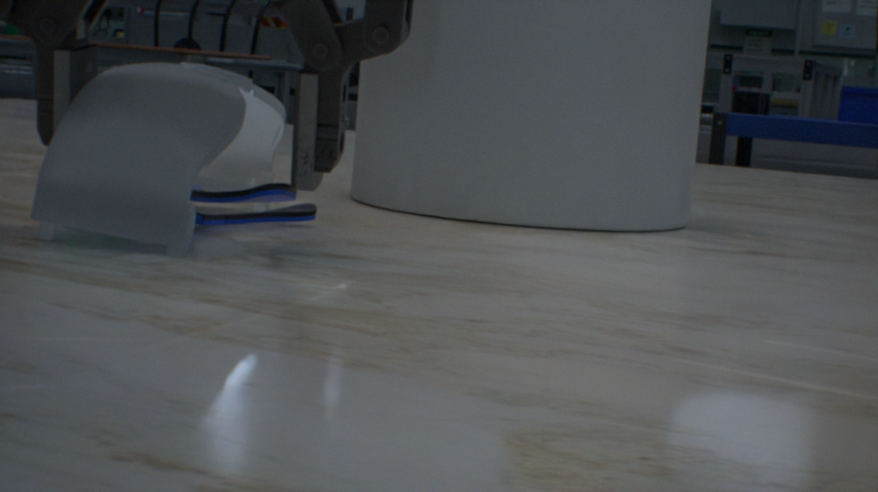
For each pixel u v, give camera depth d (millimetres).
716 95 6340
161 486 199
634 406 273
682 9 603
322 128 450
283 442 227
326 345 308
